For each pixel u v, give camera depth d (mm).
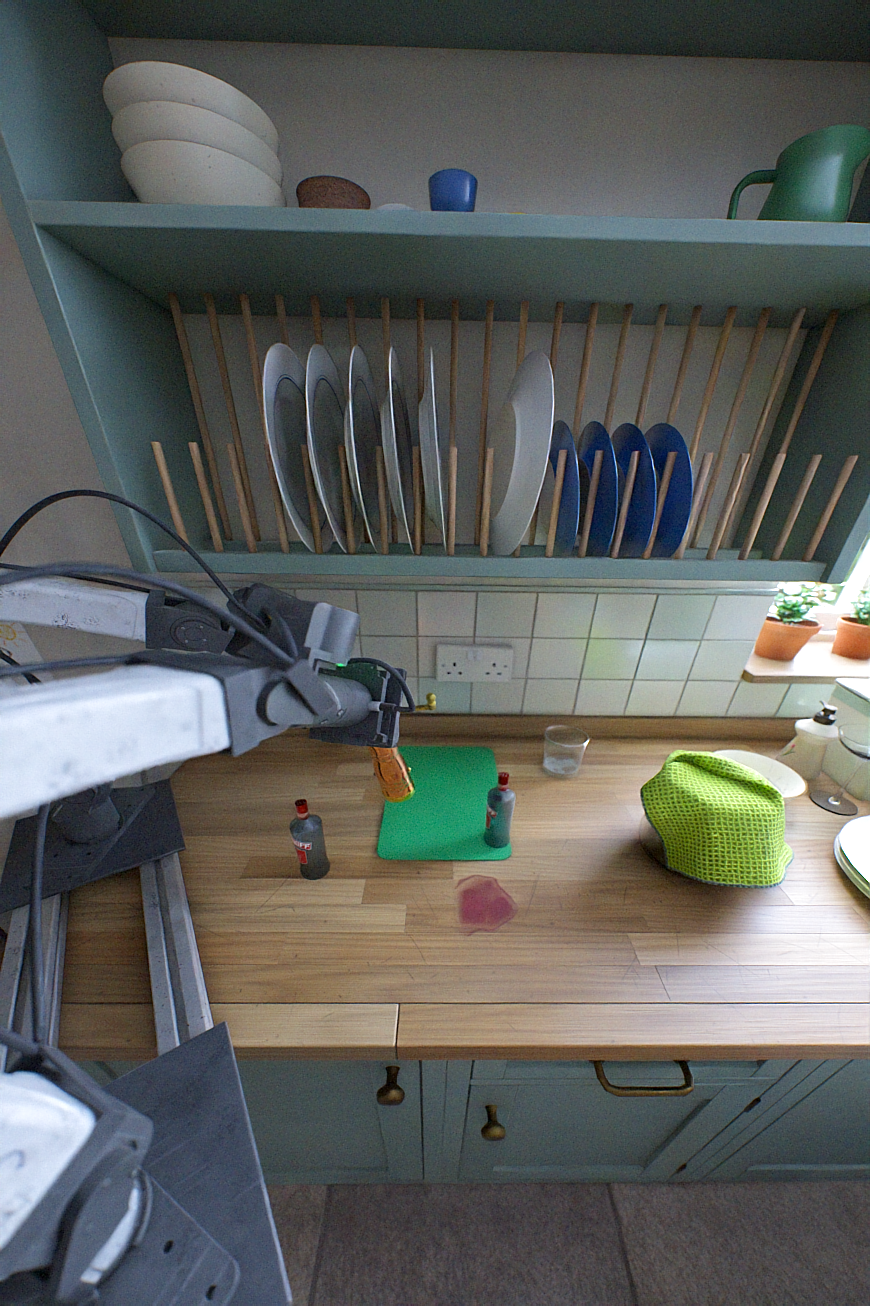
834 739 788
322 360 507
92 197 458
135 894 586
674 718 956
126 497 514
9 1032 249
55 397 655
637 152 521
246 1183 317
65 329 432
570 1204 877
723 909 580
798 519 621
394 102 499
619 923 559
